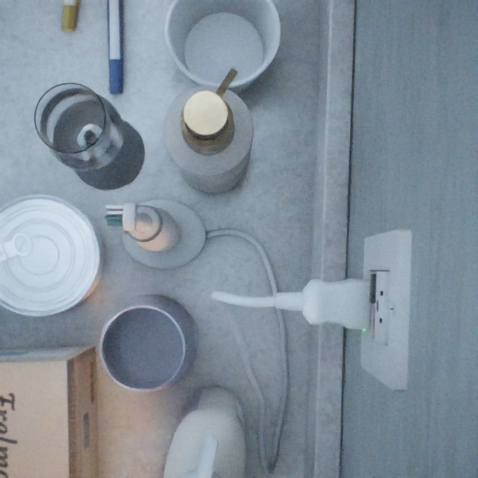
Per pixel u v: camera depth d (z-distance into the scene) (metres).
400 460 0.425
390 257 0.441
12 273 0.691
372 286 0.470
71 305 0.687
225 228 0.730
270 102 0.739
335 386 0.642
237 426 0.603
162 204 0.719
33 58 0.739
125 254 0.734
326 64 0.664
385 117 0.505
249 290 0.734
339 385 0.642
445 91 0.360
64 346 0.726
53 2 0.740
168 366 0.723
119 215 0.499
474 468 0.298
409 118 0.434
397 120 0.467
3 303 0.687
